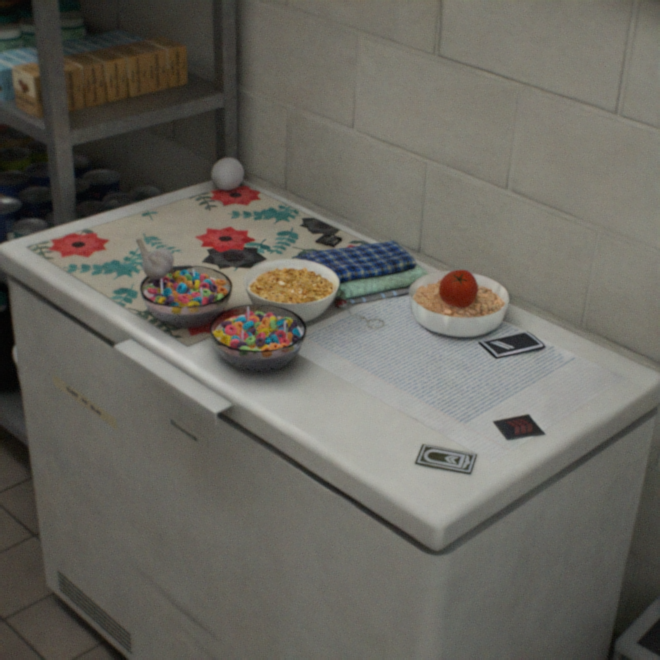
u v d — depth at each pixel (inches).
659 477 83.21
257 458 70.42
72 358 82.83
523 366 74.19
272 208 92.78
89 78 93.27
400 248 84.30
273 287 77.13
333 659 72.28
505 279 87.02
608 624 83.59
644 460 76.54
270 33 95.72
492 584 67.39
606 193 78.01
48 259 82.99
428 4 83.07
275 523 71.53
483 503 62.75
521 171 82.41
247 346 70.23
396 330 77.20
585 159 78.24
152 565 85.29
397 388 71.10
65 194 91.41
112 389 80.25
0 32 98.57
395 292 80.99
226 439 72.14
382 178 92.44
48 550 97.96
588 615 80.11
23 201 105.41
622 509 77.09
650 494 84.34
